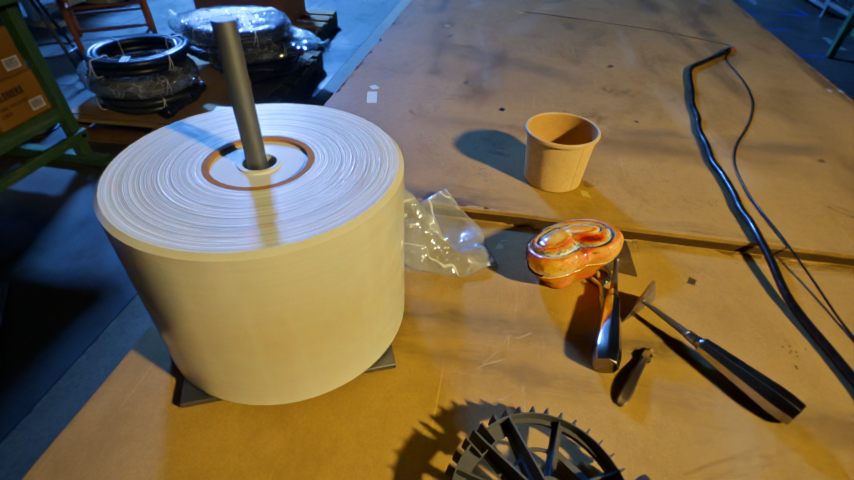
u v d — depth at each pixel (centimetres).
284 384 37.7
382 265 36.9
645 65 102.0
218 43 30.7
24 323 155.9
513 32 118.1
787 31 418.6
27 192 211.5
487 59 103.1
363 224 32.4
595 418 40.3
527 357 44.9
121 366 43.3
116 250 32.0
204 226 30.8
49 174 222.9
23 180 218.6
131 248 29.8
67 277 172.1
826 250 56.0
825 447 38.9
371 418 39.9
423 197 62.5
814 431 40.0
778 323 48.9
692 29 122.3
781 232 58.5
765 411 41.2
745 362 45.1
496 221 61.5
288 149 39.4
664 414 40.8
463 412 40.4
